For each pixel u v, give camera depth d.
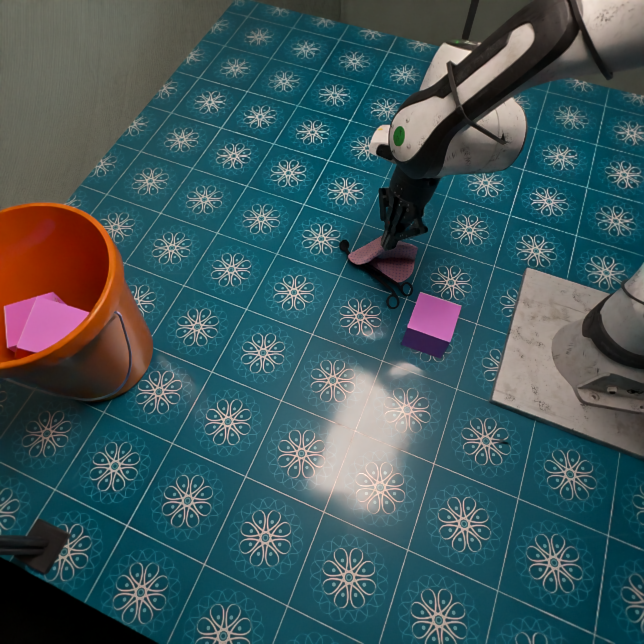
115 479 0.775
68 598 1.361
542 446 0.789
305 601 0.695
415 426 0.807
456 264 0.952
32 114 1.007
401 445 0.793
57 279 0.808
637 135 1.103
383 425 0.809
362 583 0.704
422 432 0.802
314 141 1.109
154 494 0.764
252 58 1.247
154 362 0.867
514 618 0.681
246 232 0.995
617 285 0.925
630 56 0.412
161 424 0.815
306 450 0.792
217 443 0.799
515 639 0.670
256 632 0.678
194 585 0.706
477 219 1.001
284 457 0.787
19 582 1.381
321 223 1.002
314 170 1.069
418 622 0.681
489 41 0.460
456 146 0.551
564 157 1.076
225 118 1.148
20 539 0.661
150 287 0.938
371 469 0.777
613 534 0.728
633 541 0.724
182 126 1.138
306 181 1.055
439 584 0.702
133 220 1.013
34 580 1.382
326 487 0.765
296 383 0.845
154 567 0.717
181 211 1.022
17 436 0.809
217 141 1.114
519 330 0.865
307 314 0.906
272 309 0.912
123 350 0.732
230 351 0.874
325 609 0.690
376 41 1.271
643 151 1.081
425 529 0.735
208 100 1.177
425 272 0.944
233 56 1.252
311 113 1.152
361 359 0.863
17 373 0.589
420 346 0.850
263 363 0.863
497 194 1.031
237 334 0.889
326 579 0.707
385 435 0.801
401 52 1.249
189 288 0.936
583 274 0.937
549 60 0.424
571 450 0.786
